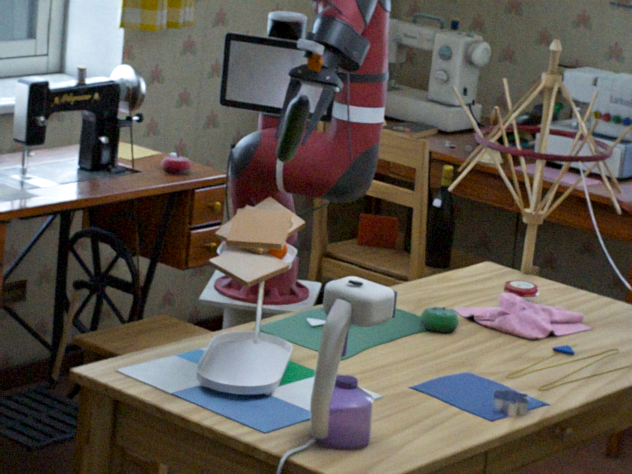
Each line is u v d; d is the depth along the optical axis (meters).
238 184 3.939
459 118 5.821
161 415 3.139
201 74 5.713
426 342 3.627
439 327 3.682
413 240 5.213
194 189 4.861
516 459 3.324
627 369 3.592
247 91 3.958
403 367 3.466
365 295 2.971
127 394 3.186
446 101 5.814
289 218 3.268
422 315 3.707
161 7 5.304
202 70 5.712
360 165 3.823
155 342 4.497
